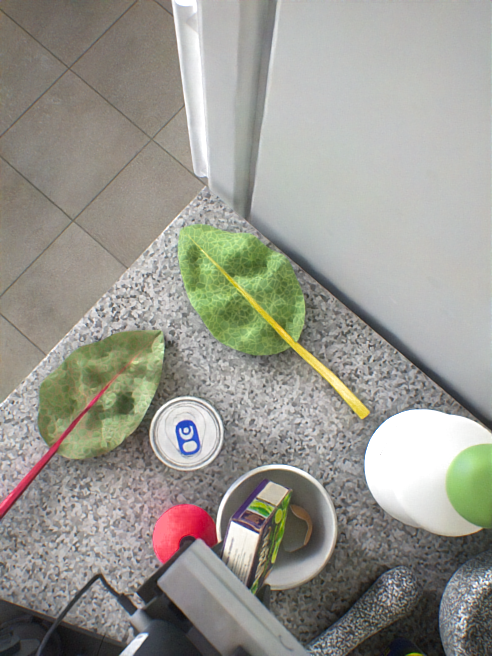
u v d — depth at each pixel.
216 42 0.391
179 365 0.611
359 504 0.597
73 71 1.618
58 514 0.589
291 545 0.571
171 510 0.556
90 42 1.629
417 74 0.279
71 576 0.582
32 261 1.548
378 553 0.591
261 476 0.576
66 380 0.595
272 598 0.583
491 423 0.628
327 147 0.398
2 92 1.605
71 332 0.613
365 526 0.594
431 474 0.484
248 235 0.605
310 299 0.622
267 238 0.670
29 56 1.620
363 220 0.450
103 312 0.616
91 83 1.614
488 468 0.413
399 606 0.549
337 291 0.642
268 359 0.613
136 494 0.593
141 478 0.596
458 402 0.652
